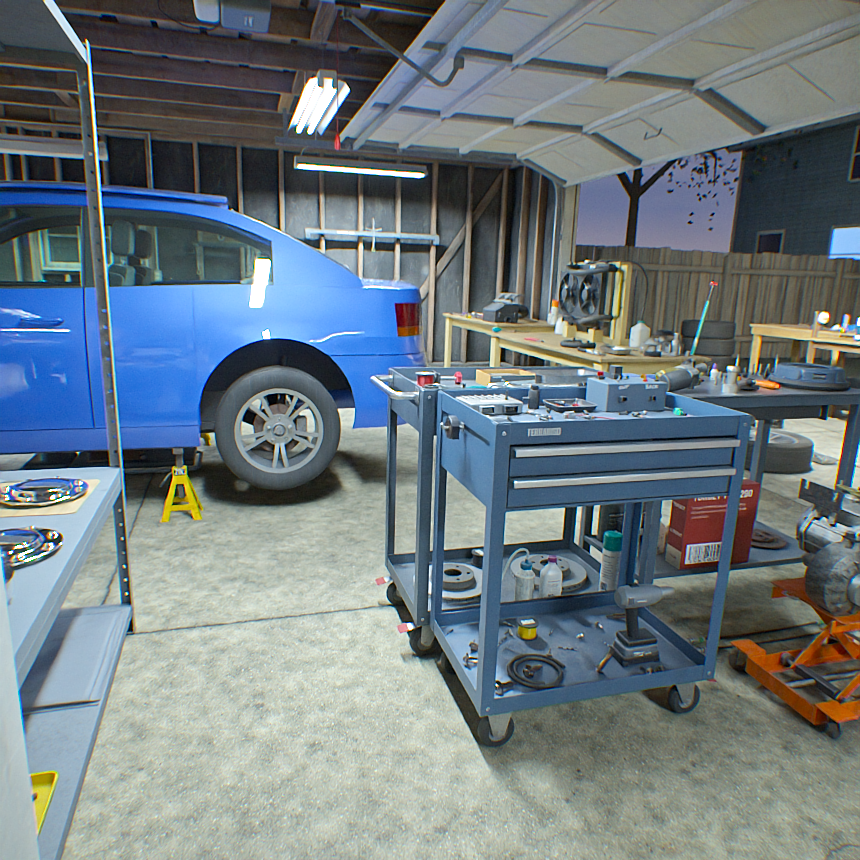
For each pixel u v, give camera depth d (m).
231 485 3.859
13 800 0.943
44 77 4.908
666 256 10.819
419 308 3.673
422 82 3.546
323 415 3.384
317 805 1.553
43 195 3.010
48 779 1.451
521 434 1.521
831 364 6.862
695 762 1.733
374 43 3.809
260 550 2.969
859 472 4.569
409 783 1.630
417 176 6.340
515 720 1.876
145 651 2.156
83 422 3.065
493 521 1.551
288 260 3.266
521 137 5.131
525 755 1.739
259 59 4.202
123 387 3.067
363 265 7.177
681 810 1.573
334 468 4.265
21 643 1.129
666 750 1.775
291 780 1.627
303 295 3.253
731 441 1.668
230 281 4.607
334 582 2.683
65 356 2.964
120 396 3.075
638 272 10.737
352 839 1.463
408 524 3.339
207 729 1.799
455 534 3.228
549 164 5.764
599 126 4.577
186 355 3.108
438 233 7.324
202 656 2.139
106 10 3.418
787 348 11.935
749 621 2.476
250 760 1.690
